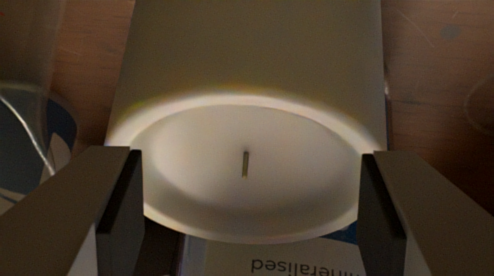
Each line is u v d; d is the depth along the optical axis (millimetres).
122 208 113
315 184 196
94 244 103
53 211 105
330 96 163
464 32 304
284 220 206
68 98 356
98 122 370
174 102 162
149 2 189
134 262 126
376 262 116
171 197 202
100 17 311
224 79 160
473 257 94
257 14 170
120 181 119
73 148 366
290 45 166
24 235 98
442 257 94
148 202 198
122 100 175
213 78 160
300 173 193
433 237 99
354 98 169
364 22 187
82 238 97
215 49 165
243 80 159
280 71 162
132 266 124
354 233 253
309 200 201
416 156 130
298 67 164
